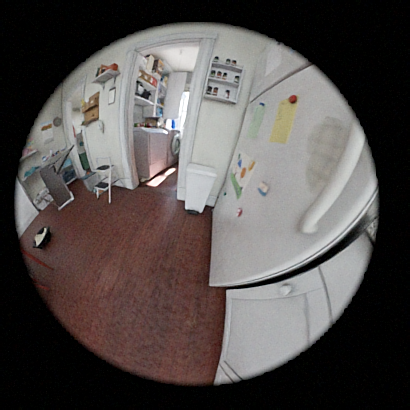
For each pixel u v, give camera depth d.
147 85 0.790
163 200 1.255
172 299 0.458
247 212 0.334
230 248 0.397
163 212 1.093
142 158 1.354
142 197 1.223
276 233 0.170
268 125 0.216
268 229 0.202
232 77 0.334
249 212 0.320
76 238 0.490
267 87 0.148
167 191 1.421
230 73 0.306
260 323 0.134
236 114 0.592
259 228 0.241
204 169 0.854
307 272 0.107
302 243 0.095
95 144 0.819
